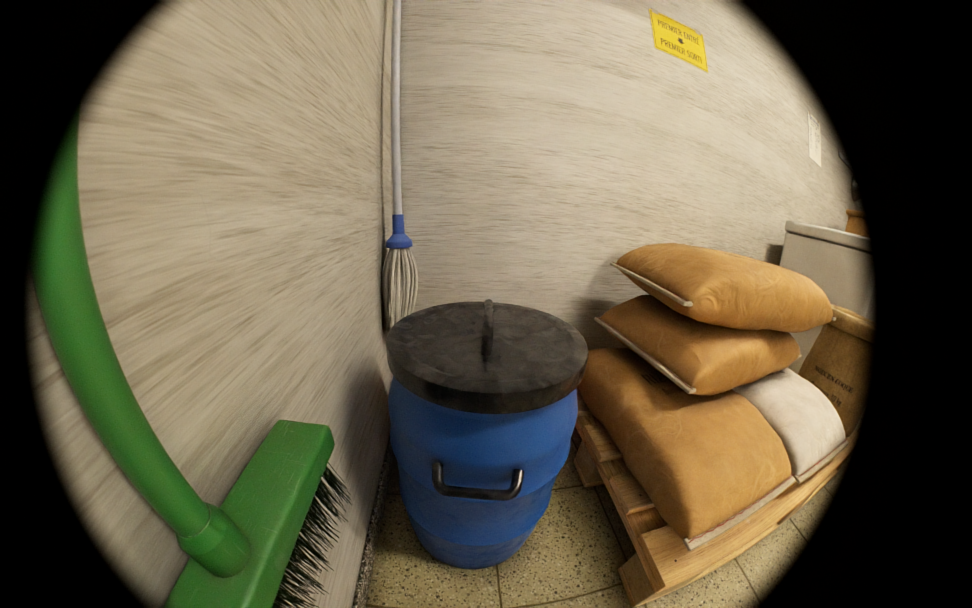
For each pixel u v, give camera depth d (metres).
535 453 0.307
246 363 0.201
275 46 0.171
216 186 0.154
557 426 0.321
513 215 0.847
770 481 0.283
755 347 0.425
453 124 0.746
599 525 0.514
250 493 0.142
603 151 0.763
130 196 0.084
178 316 0.130
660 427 0.448
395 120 0.584
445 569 0.449
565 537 0.501
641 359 0.686
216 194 0.155
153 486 0.063
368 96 0.485
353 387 0.483
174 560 0.081
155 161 0.096
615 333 0.696
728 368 0.429
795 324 0.382
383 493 0.608
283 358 0.262
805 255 0.625
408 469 0.369
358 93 0.425
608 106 0.704
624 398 0.561
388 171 0.737
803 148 0.625
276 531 0.121
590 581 0.385
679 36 0.553
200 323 0.150
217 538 0.084
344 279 0.447
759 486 0.284
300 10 0.184
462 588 0.407
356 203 0.488
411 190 0.820
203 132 0.128
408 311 0.709
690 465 0.350
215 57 0.111
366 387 0.565
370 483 0.539
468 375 0.305
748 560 0.277
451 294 0.940
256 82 0.166
